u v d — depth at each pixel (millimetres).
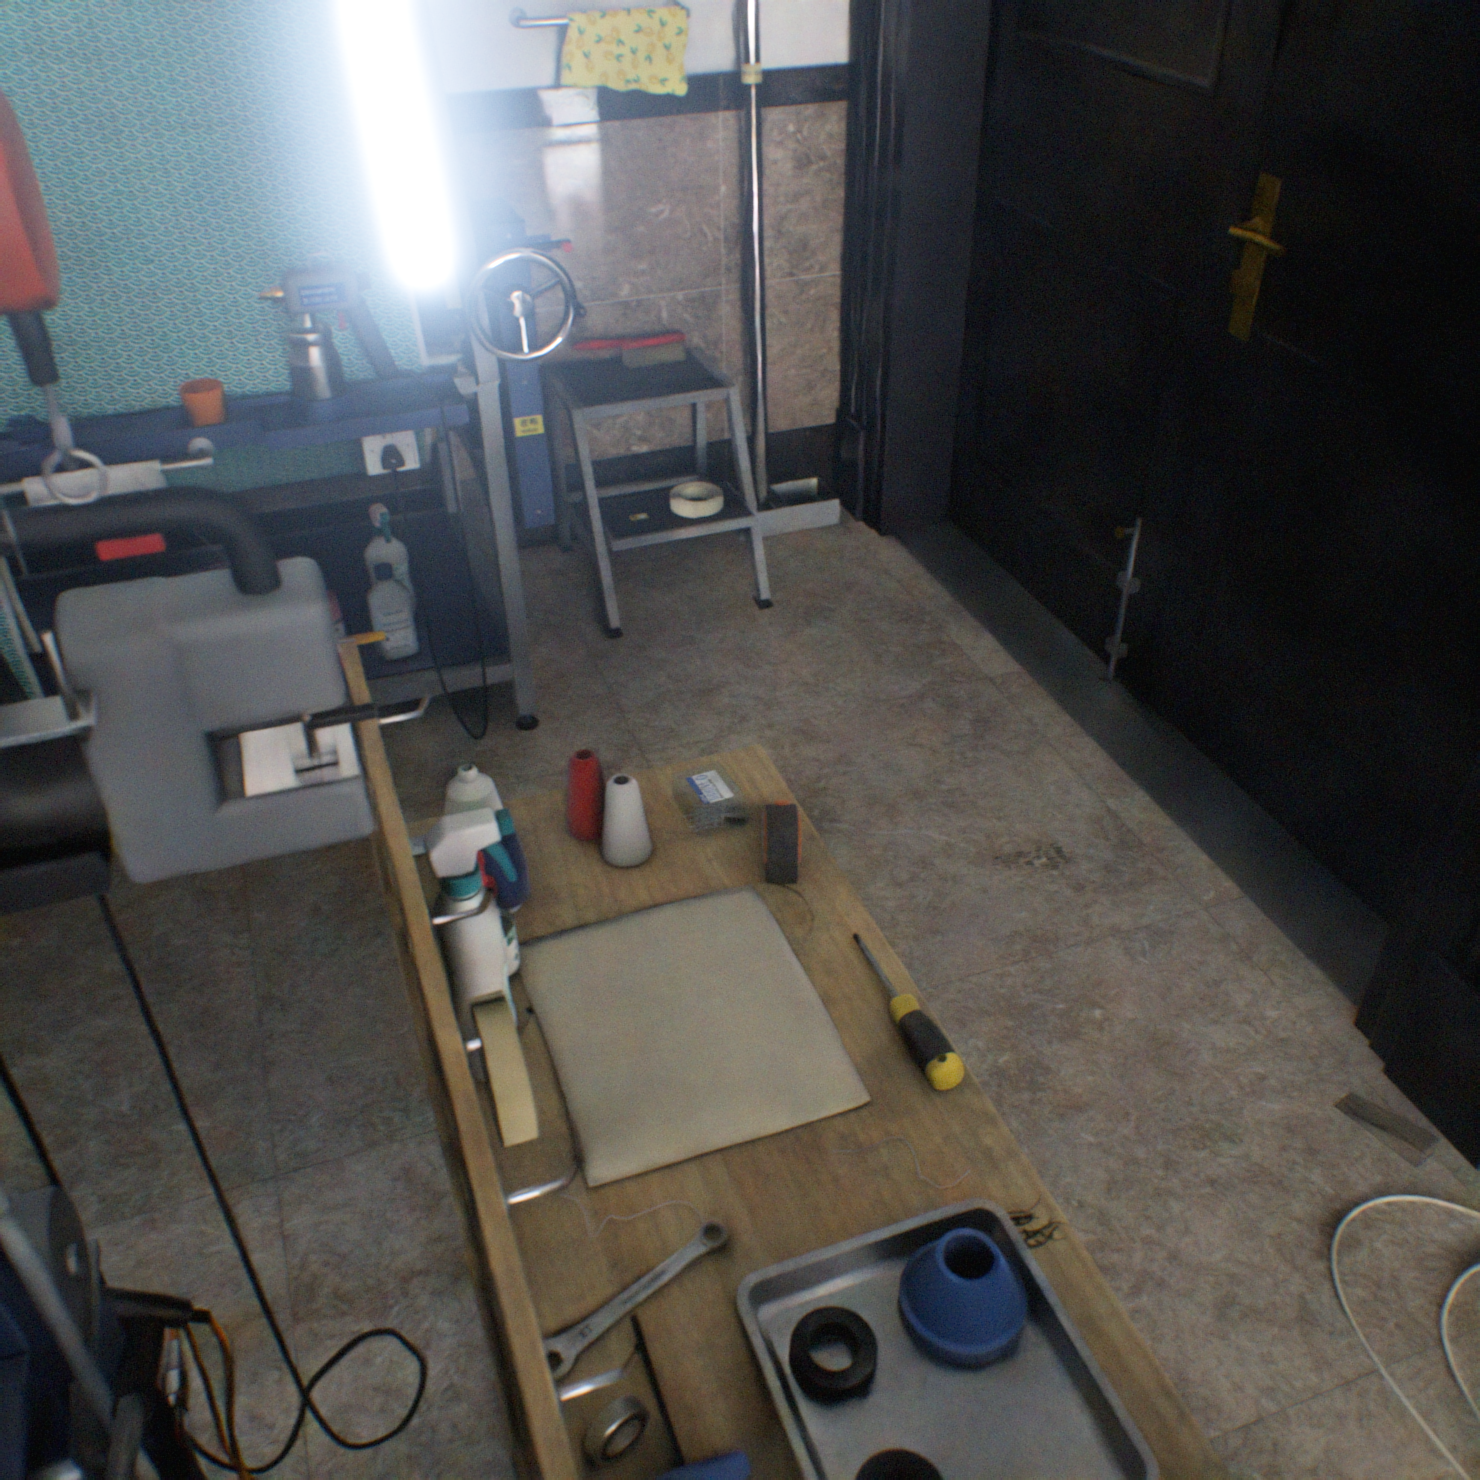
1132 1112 2073
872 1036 1229
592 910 1365
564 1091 1174
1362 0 2003
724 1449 932
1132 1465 906
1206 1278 1848
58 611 880
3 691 872
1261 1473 1639
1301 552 2370
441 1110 1166
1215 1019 2223
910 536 3572
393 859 1050
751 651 3138
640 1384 969
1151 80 2486
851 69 3151
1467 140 1890
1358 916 2401
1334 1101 2087
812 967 1299
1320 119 2127
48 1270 1015
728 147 3161
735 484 3657
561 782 2745
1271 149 2244
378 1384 1737
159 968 2334
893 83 2981
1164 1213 1930
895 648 3144
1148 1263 1867
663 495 3253
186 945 2378
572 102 2980
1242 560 2524
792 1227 1071
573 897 1381
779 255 3350
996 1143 1134
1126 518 2855
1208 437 2550
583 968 1293
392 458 2260
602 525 3137
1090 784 2727
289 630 887
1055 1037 2194
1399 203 2023
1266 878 2483
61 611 879
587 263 3196
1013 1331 977
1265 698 2547
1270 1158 2004
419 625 2904
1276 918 2409
